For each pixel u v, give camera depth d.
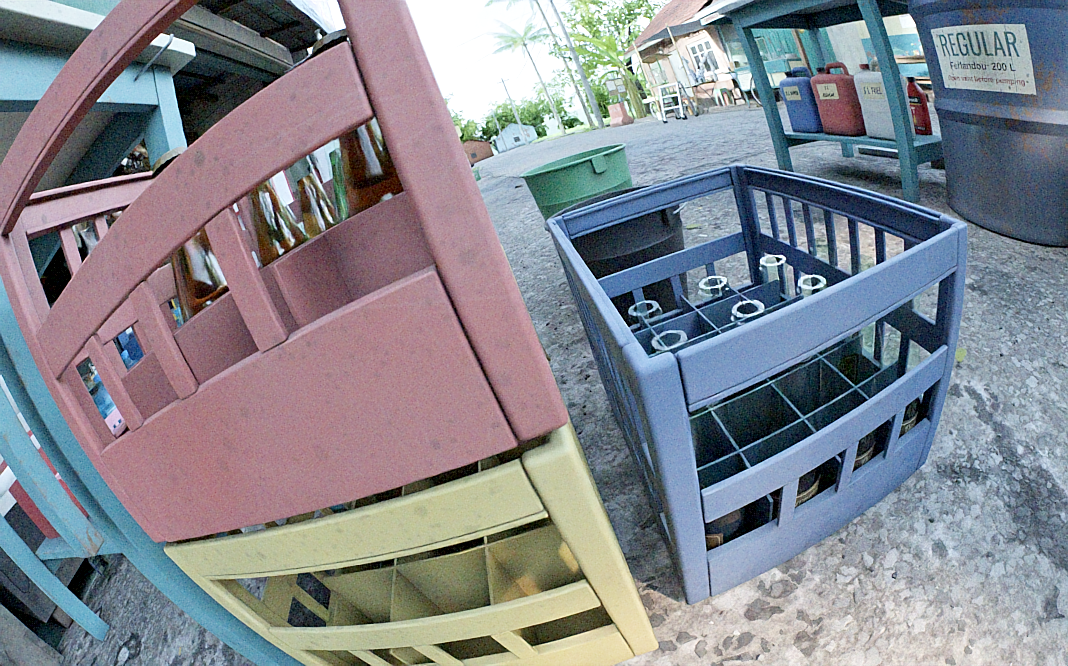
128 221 0.098
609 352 0.313
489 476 0.164
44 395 0.125
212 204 0.108
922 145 0.767
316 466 0.153
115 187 0.190
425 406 0.151
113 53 0.065
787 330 0.192
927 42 0.494
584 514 0.180
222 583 0.197
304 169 3.997
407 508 0.164
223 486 0.149
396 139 0.116
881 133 0.905
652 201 0.561
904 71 3.744
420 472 0.161
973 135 0.482
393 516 0.165
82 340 0.105
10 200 0.062
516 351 0.149
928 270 0.188
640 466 0.389
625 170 0.983
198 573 0.173
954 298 0.202
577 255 0.391
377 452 0.154
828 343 0.199
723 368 0.196
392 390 0.146
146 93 0.278
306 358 0.136
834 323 0.194
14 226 0.078
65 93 0.060
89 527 0.121
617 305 0.754
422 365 0.145
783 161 1.433
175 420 0.132
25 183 0.065
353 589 0.334
